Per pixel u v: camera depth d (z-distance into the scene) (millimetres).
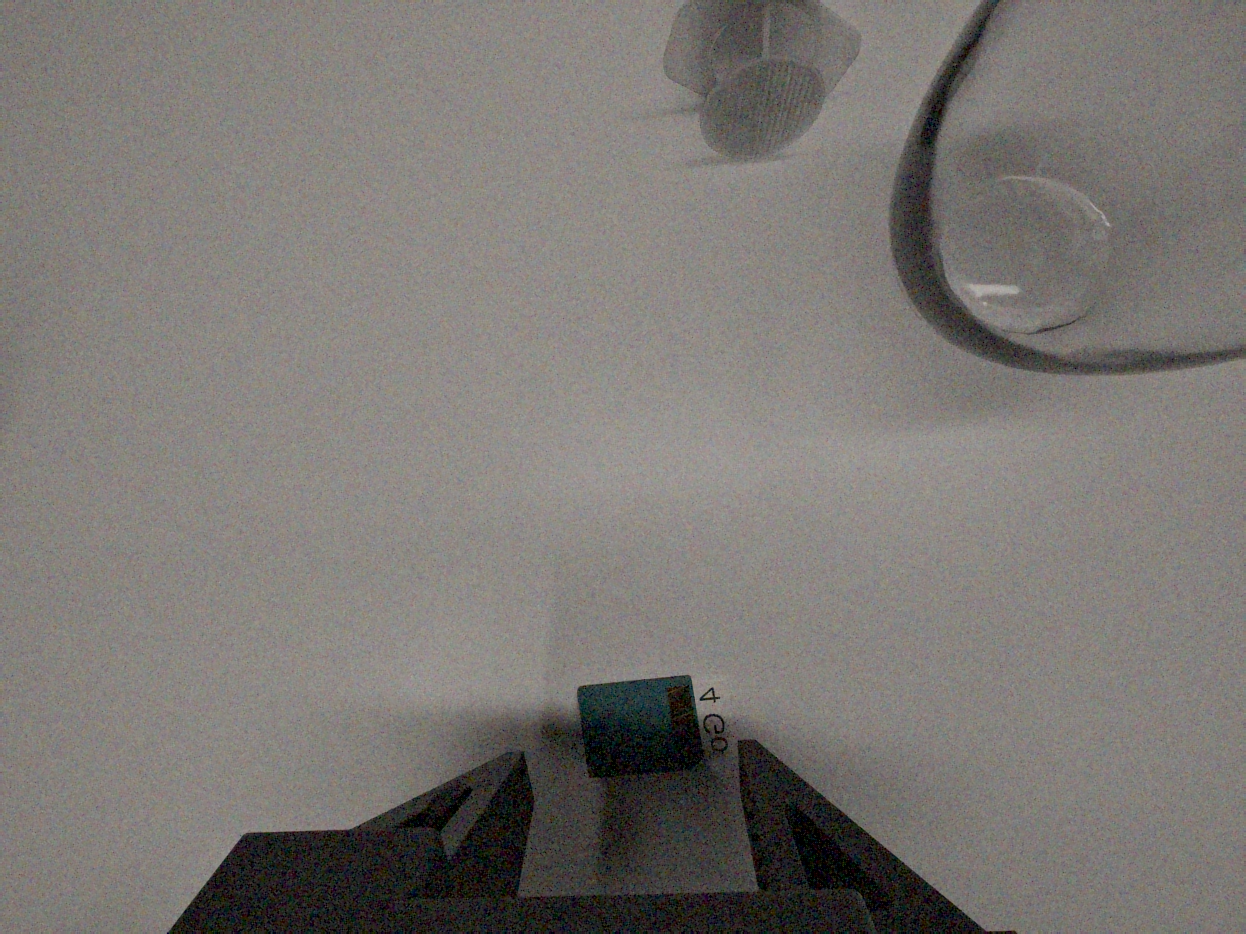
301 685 139
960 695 116
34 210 168
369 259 148
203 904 60
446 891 66
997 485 118
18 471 160
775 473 126
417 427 141
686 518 128
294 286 151
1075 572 114
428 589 136
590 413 134
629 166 138
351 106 153
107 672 149
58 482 157
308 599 141
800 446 126
